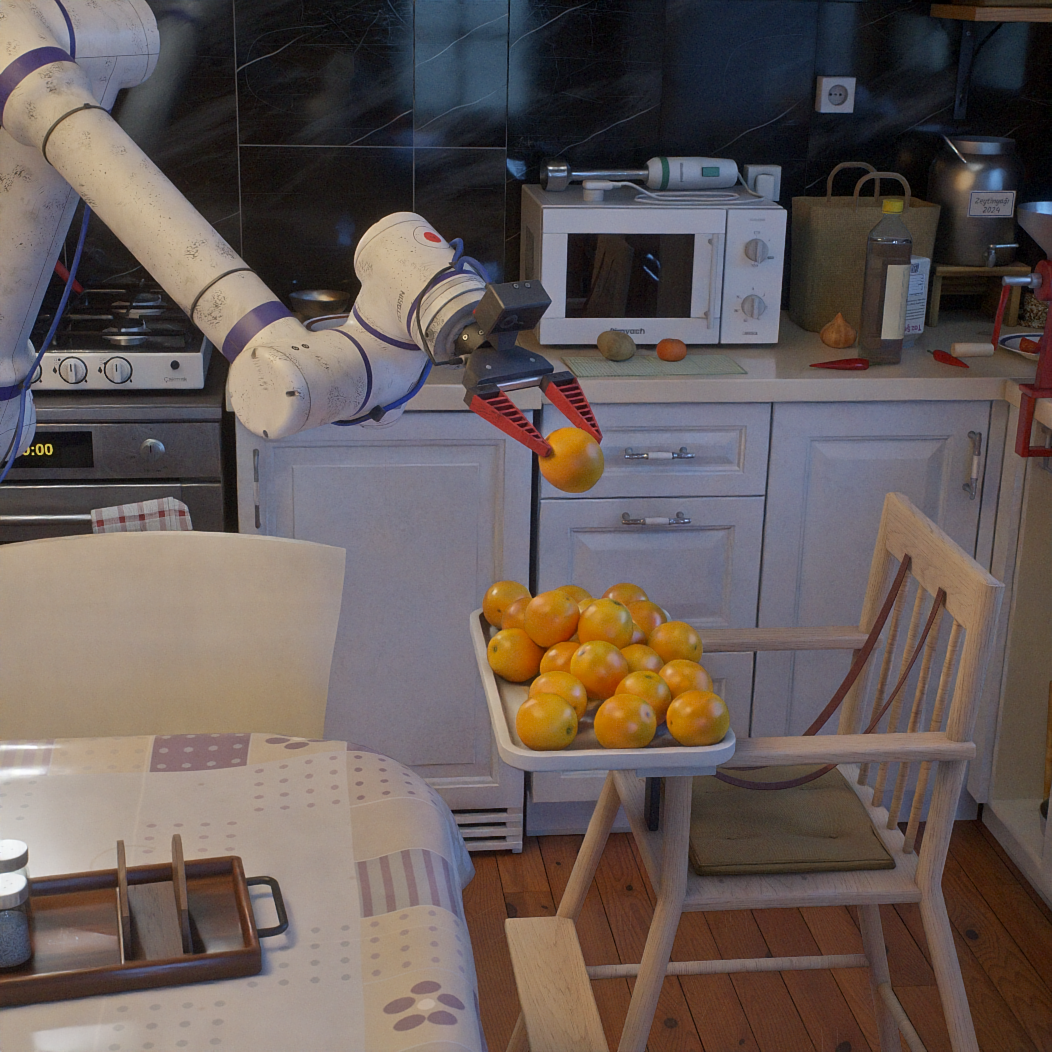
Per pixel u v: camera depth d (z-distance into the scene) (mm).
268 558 2201
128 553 2191
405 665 3036
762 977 2830
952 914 3032
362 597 2987
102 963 1468
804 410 2992
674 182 3270
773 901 1990
